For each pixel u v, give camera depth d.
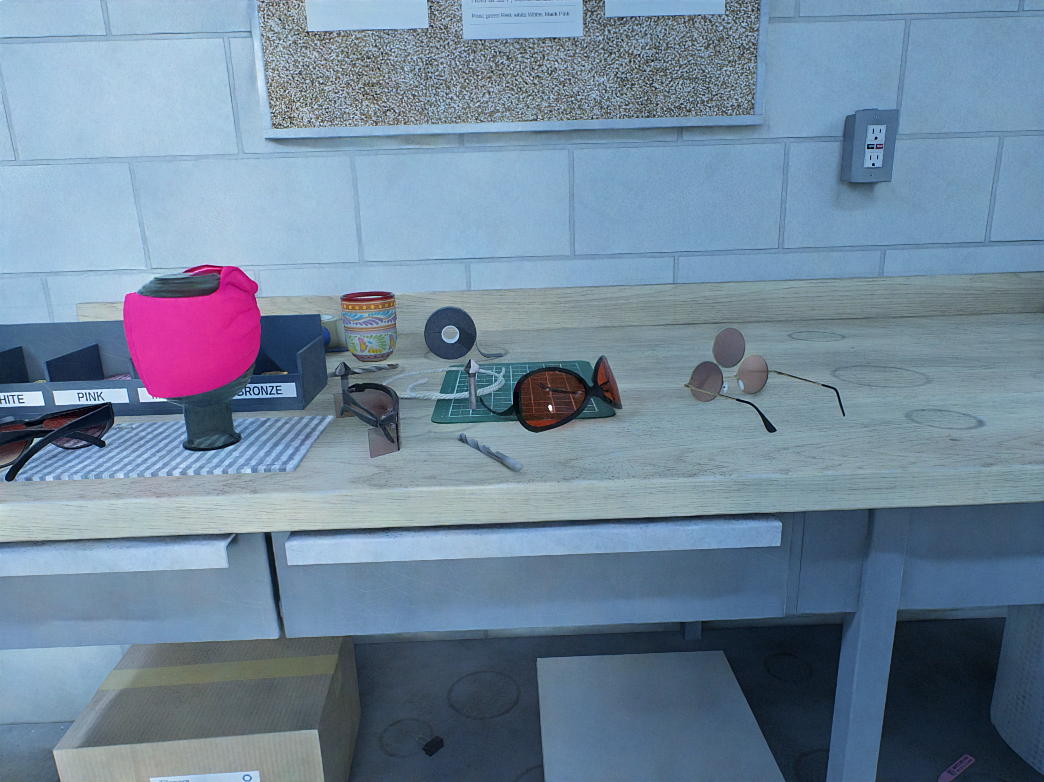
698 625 1.550
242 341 0.729
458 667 1.490
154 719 1.045
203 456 0.746
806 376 1.004
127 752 1.001
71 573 0.670
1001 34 1.305
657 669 1.418
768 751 1.206
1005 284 1.410
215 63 1.284
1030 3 1.292
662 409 0.873
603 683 1.384
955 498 0.677
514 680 1.445
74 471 0.715
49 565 0.667
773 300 1.407
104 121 1.306
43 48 1.271
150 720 1.043
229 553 0.706
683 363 1.101
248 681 1.121
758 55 1.286
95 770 1.005
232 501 0.659
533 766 1.226
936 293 1.412
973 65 1.318
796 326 1.364
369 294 1.203
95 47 1.272
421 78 1.285
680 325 1.410
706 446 0.743
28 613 0.718
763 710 1.341
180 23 1.265
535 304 1.397
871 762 0.798
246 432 0.820
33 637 0.726
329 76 1.280
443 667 1.492
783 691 1.390
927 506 0.680
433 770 1.224
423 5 1.250
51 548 0.669
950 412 0.828
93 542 0.679
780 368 1.052
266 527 0.667
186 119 1.309
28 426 0.749
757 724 1.268
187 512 0.661
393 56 1.274
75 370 0.956
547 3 1.255
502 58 1.280
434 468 0.705
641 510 0.672
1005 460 0.681
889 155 1.310
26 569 0.668
